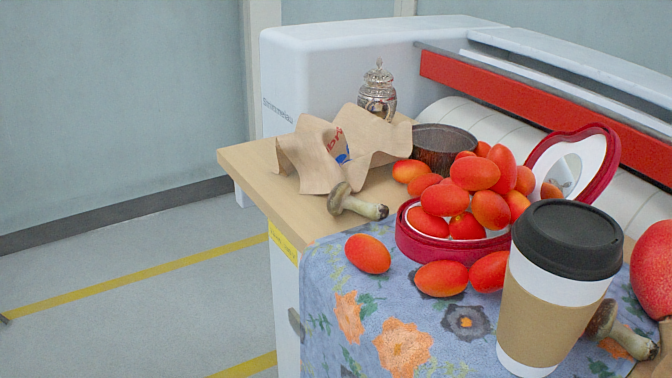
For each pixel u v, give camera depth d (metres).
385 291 0.352
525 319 0.249
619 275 0.362
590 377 0.273
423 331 0.316
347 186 0.440
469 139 0.531
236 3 1.974
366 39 0.630
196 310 1.657
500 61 0.615
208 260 1.911
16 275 1.772
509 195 0.377
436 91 0.737
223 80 2.112
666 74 0.609
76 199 1.983
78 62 1.735
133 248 1.969
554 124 0.497
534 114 0.518
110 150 1.975
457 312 0.332
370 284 0.359
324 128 0.493
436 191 0.368
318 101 0.631
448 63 0.616
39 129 1.762
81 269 1.831
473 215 0.370
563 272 0.220
